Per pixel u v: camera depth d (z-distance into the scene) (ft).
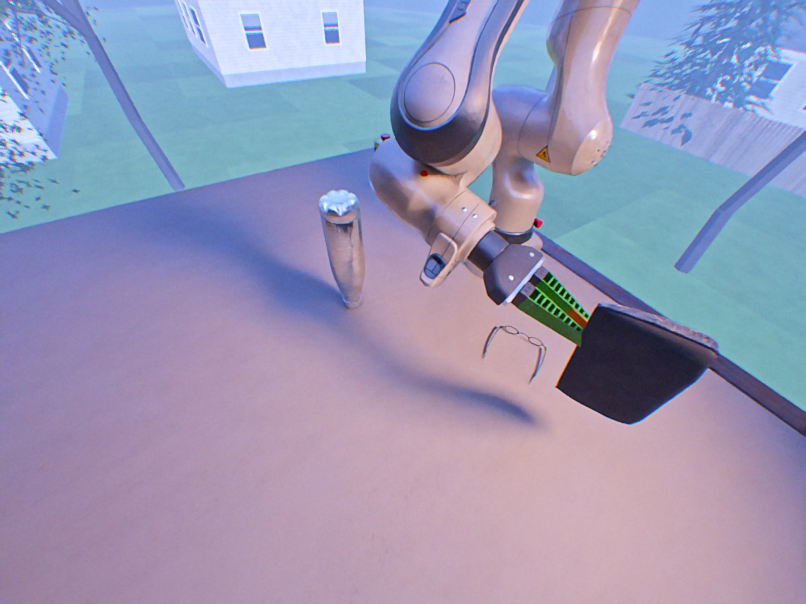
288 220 2.965
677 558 1.367
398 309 2.278
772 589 1.303
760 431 1.774
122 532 1.343
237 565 1.291
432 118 0.892
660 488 1.555
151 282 2.351
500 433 1.710
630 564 1.348
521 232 2.202
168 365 1.894
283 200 3.198
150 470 1.511
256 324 2.131
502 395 1.861
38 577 1.229
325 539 1.365
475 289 2.451
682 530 1.438
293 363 1.943
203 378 1.848
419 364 1.978
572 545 1.386
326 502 1.458
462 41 0.851
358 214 1.667
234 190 3.291
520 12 0.862
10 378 1.788
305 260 2.592
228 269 2.481
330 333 2.108
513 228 2.169
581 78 1.498
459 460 1.608
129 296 2.248
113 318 2.111
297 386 1.842
